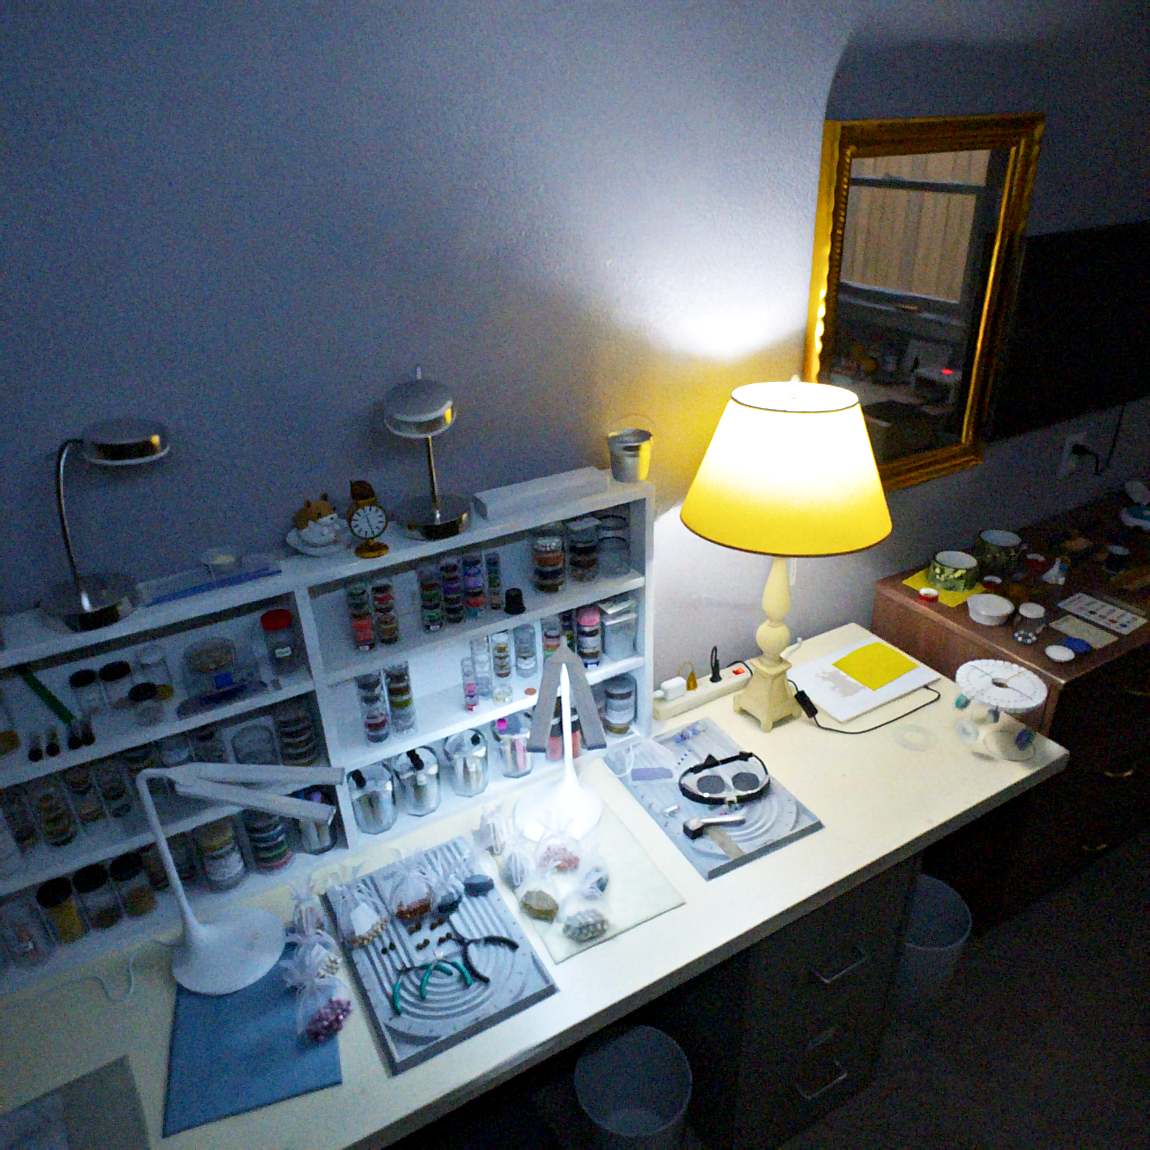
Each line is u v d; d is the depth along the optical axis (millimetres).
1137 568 2050
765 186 1472
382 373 1272
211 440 1190
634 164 1338
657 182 1370
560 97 1241
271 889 1384
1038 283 1819
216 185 1074
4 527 1105
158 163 1035
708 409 1601
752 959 1372
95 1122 1063
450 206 1226
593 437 1500
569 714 1467
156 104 1011
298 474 1269
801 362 1669
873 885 1478
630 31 1253
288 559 1247
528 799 1528
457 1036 1147
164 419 1150
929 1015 1941
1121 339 2050
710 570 1768
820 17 1397
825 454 1374
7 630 1096
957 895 1933
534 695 1502
